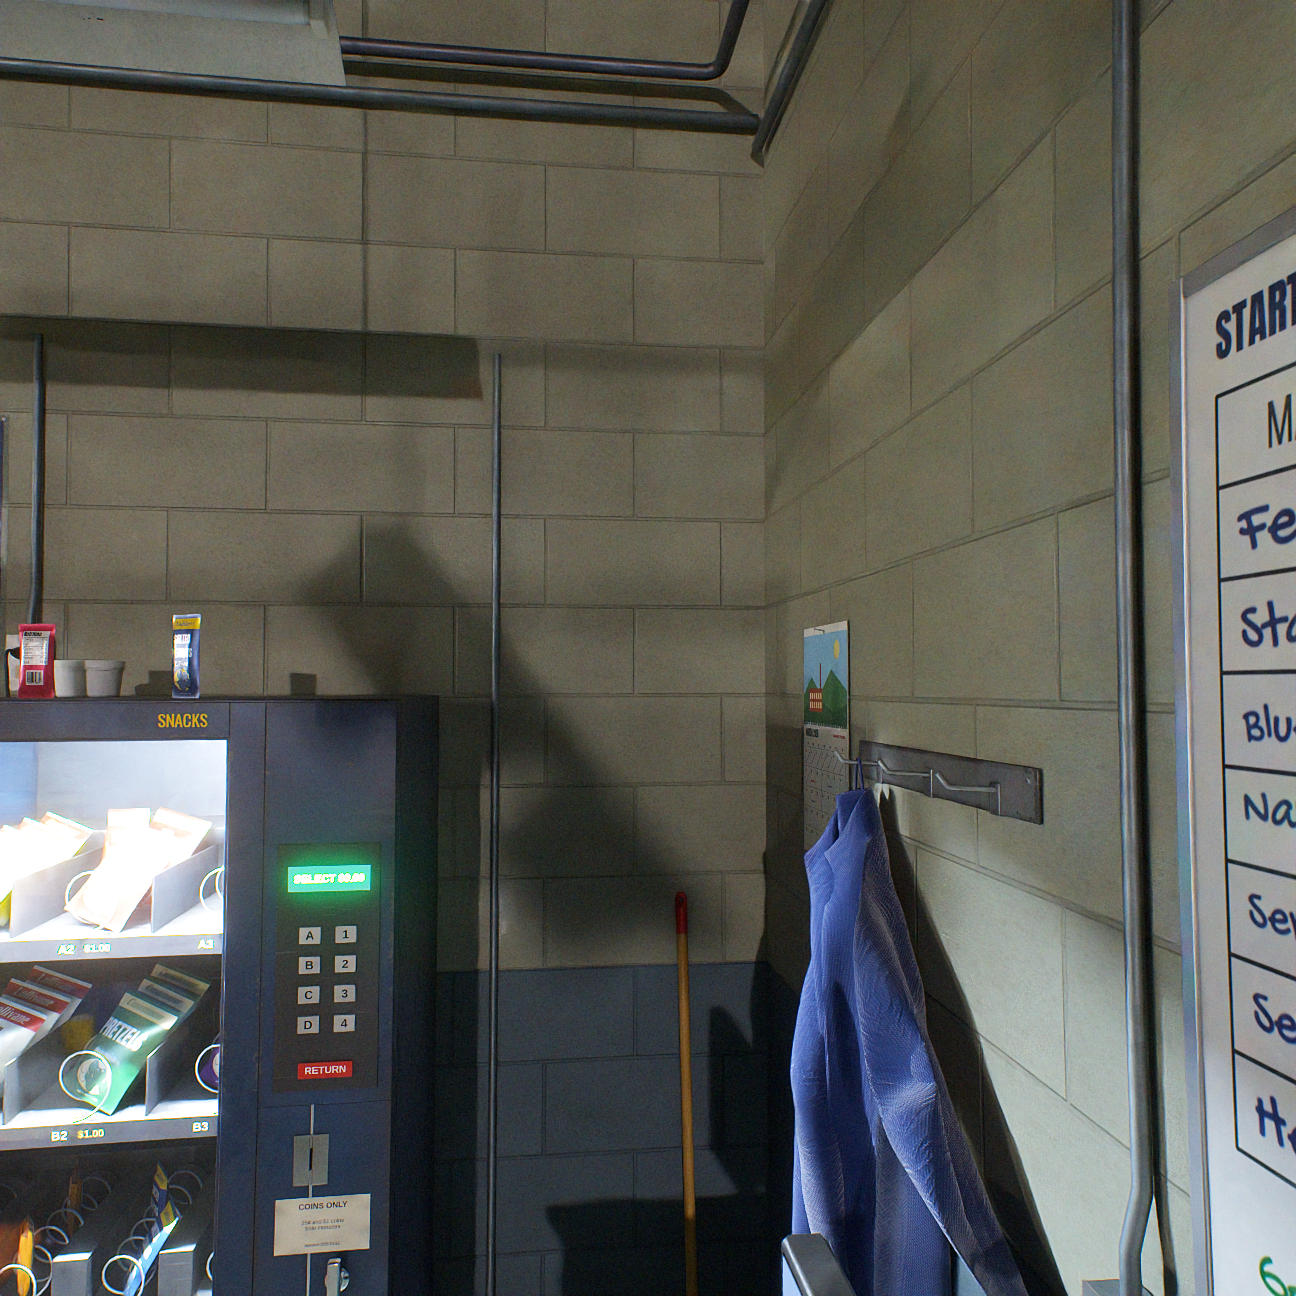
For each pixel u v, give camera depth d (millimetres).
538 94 2396
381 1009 1514
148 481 2262
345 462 2313
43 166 2263
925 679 1437
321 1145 1495
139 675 2244
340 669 2294
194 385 2281
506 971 2311
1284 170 770
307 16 1286
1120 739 932
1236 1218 791
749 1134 2361
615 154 2412
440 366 2345
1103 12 1012
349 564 2305
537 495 2360
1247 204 807
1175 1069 890
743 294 2435
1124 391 938
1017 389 1174
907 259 1517
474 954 2304
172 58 1362
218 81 2271
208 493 2276
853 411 1762
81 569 2239
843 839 1568
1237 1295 792
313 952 1504
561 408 2374
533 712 2340
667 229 2420
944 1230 1107
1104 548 996
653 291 2410
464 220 2365
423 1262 2023
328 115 2338
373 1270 1500
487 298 2364
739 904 2379
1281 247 745
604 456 2382
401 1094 1632
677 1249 2332
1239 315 787
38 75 2269
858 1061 1550
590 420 2381
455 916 2303
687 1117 2245
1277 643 744
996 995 1222
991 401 1239
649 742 2368
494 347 2362
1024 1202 1158
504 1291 2285
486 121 2379
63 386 2250
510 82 2389
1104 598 995
